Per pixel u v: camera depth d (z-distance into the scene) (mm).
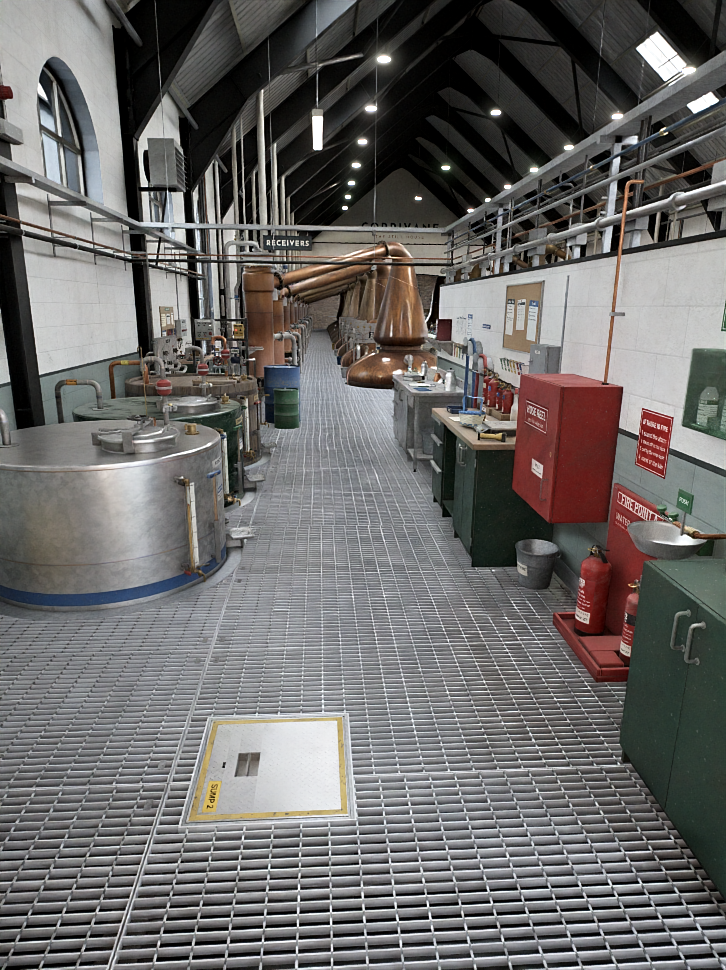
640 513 3238
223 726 2799
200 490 4146
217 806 2350
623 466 3479
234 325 10051
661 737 2263
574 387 3449
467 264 7043
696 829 2055
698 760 2041
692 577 2229
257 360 12901
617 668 3146
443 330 7914
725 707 1902
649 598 2337
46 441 4254
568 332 4230
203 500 4190
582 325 4005
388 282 15116
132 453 3925
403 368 14611
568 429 3510
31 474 3609
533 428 3889
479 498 4421
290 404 9587
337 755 2625
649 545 2600
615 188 3732
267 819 2295
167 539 3975
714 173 2724
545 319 4657
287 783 2468
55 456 3833
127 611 3835
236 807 2346
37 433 4516
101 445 4149
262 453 8031
